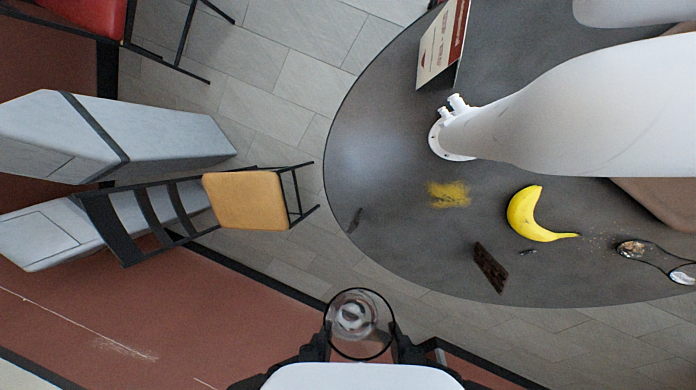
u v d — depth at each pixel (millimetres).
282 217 893
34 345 920
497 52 307
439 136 351
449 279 498
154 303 1252
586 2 102
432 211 435
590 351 1357
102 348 994
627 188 325
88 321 1062
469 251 455
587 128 92
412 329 1650
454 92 340
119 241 678
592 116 90
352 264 1503
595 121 90
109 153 713
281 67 1051
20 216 829
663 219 332
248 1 963
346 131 405
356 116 389
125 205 1061
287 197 1381
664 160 91
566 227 389
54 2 711
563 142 102
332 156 433
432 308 1508
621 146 90
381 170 422
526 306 481
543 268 433
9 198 1237
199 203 1403
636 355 1293
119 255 673
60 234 865
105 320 1092
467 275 482
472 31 304
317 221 1410
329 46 965
